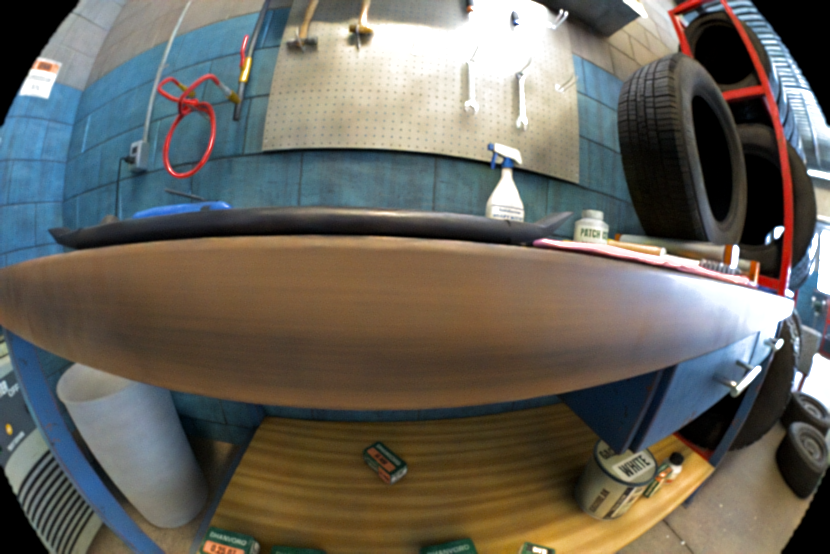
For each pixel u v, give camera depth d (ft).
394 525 1.529
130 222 0.299
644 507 1.310
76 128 1.158
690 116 0.928
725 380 0.507
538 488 1.837
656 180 1.340
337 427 2.635
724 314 0.276
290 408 2.704
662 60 0.938
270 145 1.945
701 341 0.271
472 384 0.207
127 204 1.796
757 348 0.737
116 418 1.005
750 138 1.124
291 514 1.477
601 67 2.137
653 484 1.381
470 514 1.638
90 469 0.398
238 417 2.649
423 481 1.997
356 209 0.400
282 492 1.666
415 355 0.192
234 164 1.986
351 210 0.398
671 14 1.209
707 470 1.344
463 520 1.584
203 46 1.483
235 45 1.586
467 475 2.068
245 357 0.174
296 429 2.492
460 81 2.017
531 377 0.215
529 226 0.459
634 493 1.205
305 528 1.384
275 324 0.172
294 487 1.748
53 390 1.225
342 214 0.391
